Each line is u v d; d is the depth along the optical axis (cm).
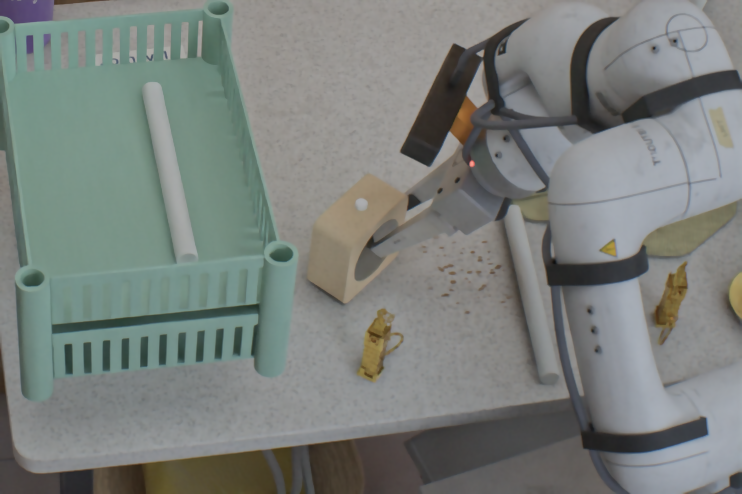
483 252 183.8
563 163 133.7
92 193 167.1
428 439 204.0
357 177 191.2
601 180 131.1
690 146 132.8
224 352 161.9
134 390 171.3
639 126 134.4
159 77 178.1
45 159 170.1
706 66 135.3
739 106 135.0
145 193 167.2
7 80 177.2
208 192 167.3
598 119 146.1
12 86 177.0
